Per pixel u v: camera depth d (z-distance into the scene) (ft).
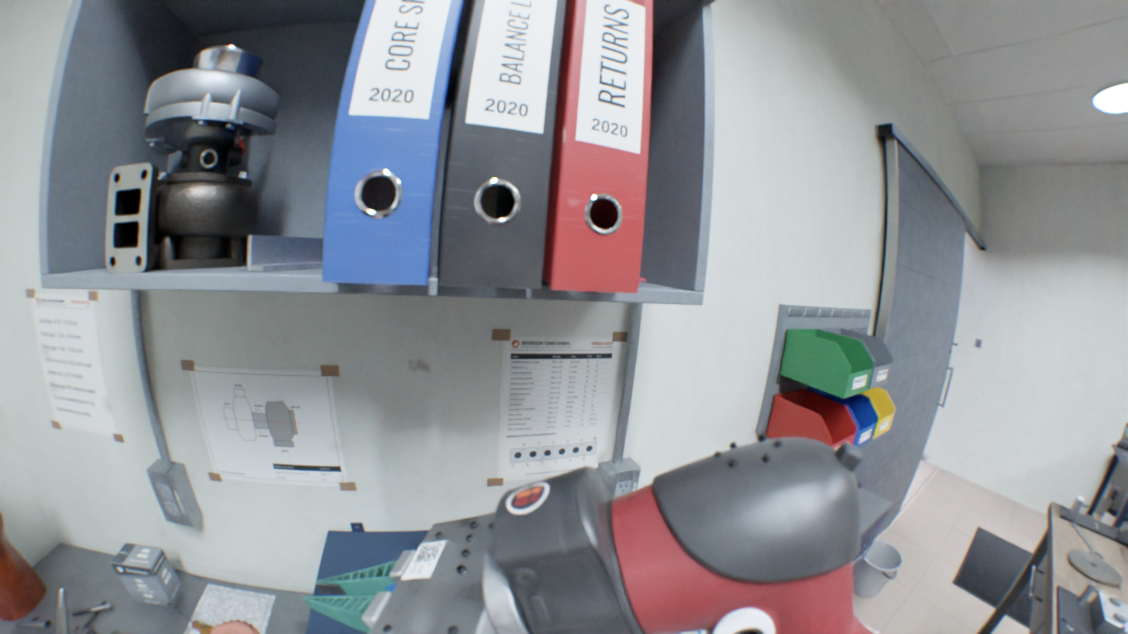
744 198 2.358
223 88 0.713
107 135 0.605
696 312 2.341
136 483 1.126
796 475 0.439
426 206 0.776
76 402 0.902
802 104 2.488
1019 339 5.208
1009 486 4.734
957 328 7.338
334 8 1.163
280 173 1.351
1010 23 1.766
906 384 3.850
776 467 0.465
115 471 1.047
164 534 1.210
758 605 0.379
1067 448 3.350
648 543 0.460
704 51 1.195
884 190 3.205
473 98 0.767
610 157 0.912
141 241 0.638
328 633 0.989
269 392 1.494
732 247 2.376
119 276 0.593
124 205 0.615
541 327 1.978
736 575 0.381
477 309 1.841
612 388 2.195
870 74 2.940
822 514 0.384
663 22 1.378
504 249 0.856
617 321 2.137
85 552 0.826
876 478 4.067
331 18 1.238
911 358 3.774
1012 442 4.988
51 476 0.771
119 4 0.427
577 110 0.860
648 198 1.629
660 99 1.506
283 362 1.513
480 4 0.721
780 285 2.625
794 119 2.466
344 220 0.715
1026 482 4.254
